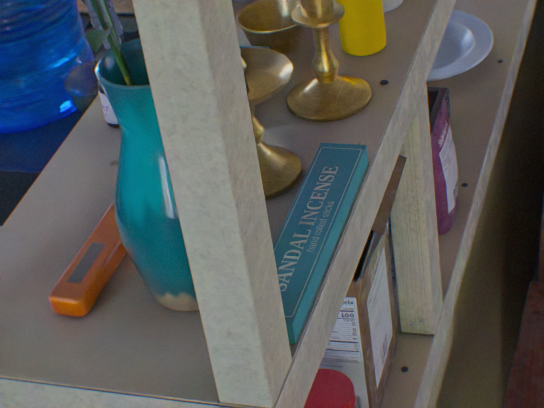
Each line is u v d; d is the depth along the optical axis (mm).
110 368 940
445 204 1571
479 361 2059
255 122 1082
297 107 1188
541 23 2588
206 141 759
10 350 972
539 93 2622
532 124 2536
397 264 1400
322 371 1264
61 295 987
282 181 1091
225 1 744
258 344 849
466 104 1828
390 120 1168
